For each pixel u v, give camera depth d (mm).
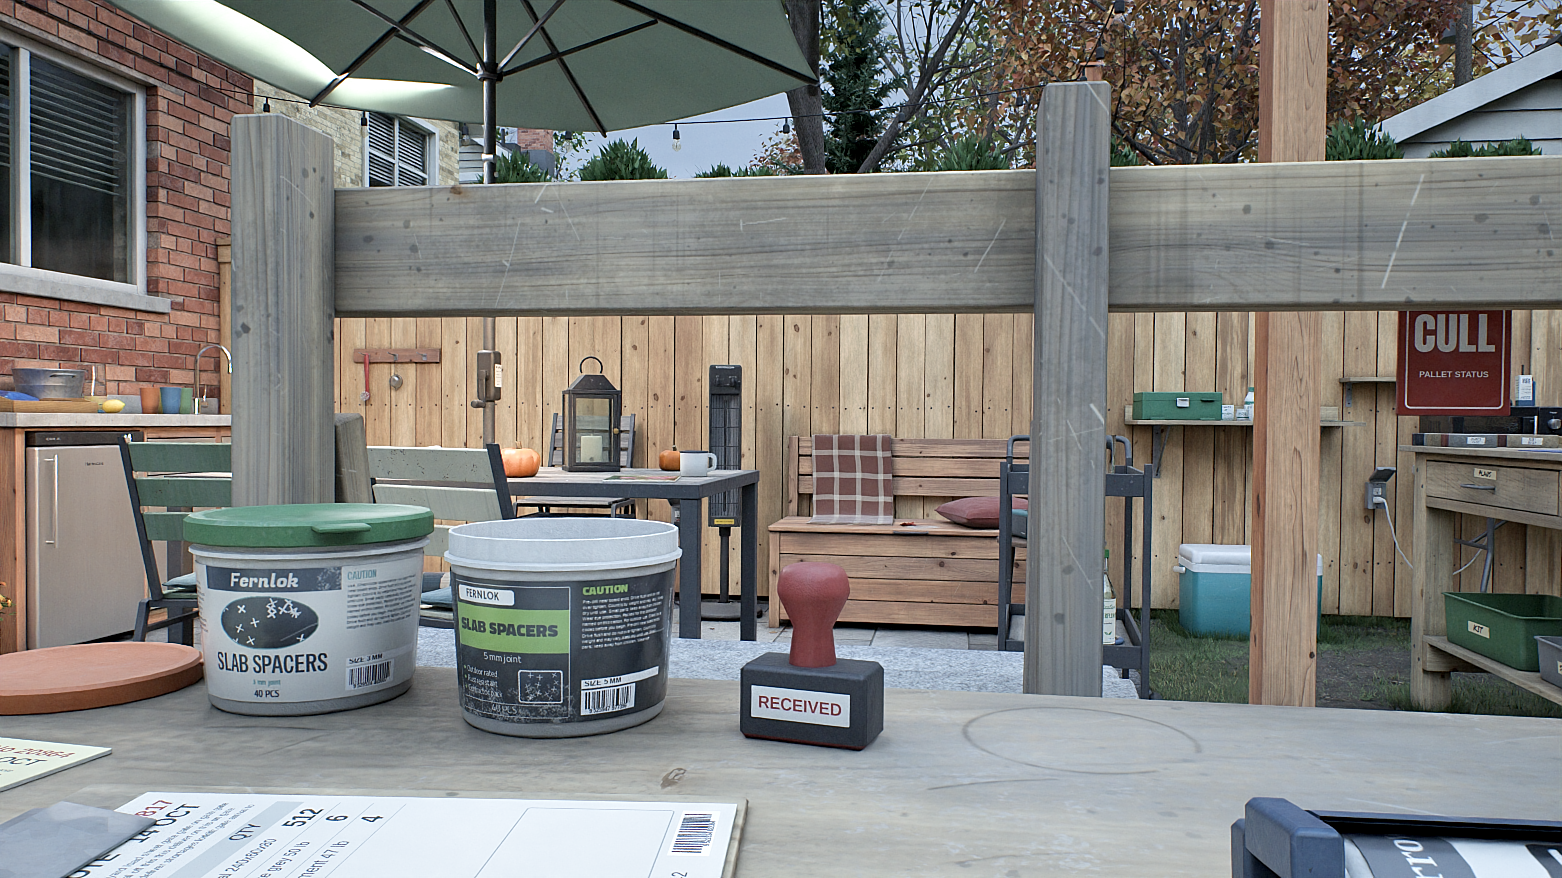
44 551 3976
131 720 510
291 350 716
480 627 488
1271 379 1855
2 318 4515
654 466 5482
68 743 474
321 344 749
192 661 582
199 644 4340
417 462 2392
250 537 503
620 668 493
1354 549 4975
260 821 368
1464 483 3183
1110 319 5123
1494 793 424
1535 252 647
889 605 4706
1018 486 3140
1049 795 418
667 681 539
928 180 701
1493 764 461
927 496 5272
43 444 3969
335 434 773
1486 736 502
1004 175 694
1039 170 656
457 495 2368
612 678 491
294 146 716
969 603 4723
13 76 4674
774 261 718
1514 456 2830
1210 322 5054
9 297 4547
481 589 485
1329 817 245
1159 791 423
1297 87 1839
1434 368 724
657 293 731
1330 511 4987
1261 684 1870
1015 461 5140
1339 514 4982
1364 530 4966
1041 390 633
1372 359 4947
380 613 535
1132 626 3418
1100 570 628
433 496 2403
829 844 368
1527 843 238
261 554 506
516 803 387
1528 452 2762
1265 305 673
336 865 332
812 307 716
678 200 727
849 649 908
